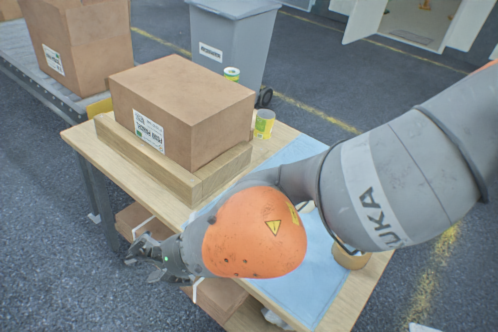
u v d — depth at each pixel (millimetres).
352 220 344
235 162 1120
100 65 1497
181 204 1057
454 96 334
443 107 332
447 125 320
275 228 412
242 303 1428
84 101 1497
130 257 629
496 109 310
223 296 1317
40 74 1649
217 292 1327
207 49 2565
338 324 810
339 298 863
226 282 1364
